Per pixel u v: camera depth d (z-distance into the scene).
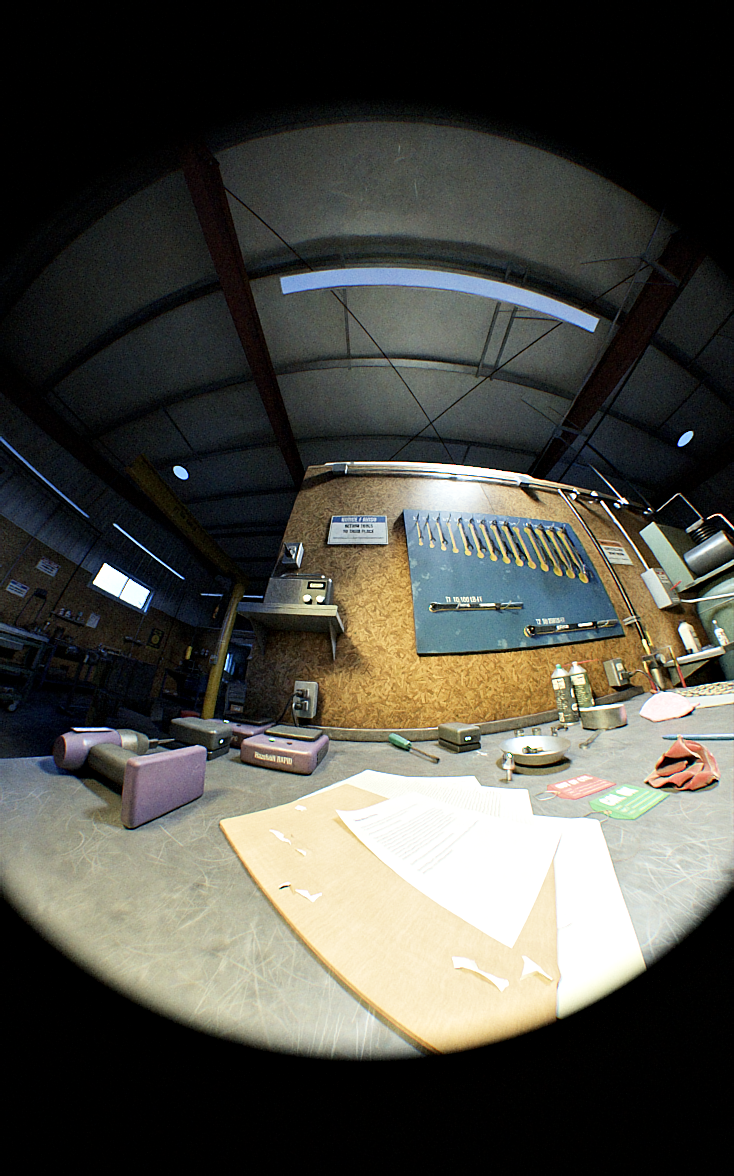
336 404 2.704
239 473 3.851
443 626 0.760
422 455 3.517
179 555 5.429
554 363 1.710
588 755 0.241
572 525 1.065
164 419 2.501
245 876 0.083
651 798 0.087
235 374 2.148
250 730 0.410
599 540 0.998
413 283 0.760
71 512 2.332
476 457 3.430
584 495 1.168
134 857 0.062
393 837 0.145
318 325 1.700
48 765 0.092
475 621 0.764
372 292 1.380
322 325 1.705
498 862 0.092
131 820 0.088
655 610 0.731
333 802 0.215
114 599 3.358
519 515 1.096
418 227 0.791
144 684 1.343
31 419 1.263
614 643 0.676
